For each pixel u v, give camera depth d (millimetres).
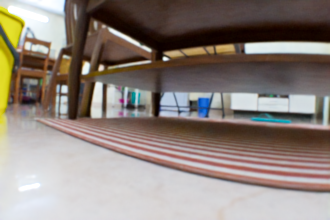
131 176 119
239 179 108
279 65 194
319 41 415
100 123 401
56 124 315
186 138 268
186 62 253
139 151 176
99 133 263
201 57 239
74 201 74
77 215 63
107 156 162
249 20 490
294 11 364
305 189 80
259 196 86
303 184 83
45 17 3584
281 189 91
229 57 216
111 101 4388
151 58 1026
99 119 501
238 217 68
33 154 132
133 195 91
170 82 447
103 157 158
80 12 414
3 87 469
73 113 427
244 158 156
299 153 161
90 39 768
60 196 76
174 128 392
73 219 59
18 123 292
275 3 359
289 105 1874
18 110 651
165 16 537
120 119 551
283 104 1923
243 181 106
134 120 547
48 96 848
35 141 179
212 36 658
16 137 180
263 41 542
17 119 350
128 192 94
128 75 367
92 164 135
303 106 1760
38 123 329
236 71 263
